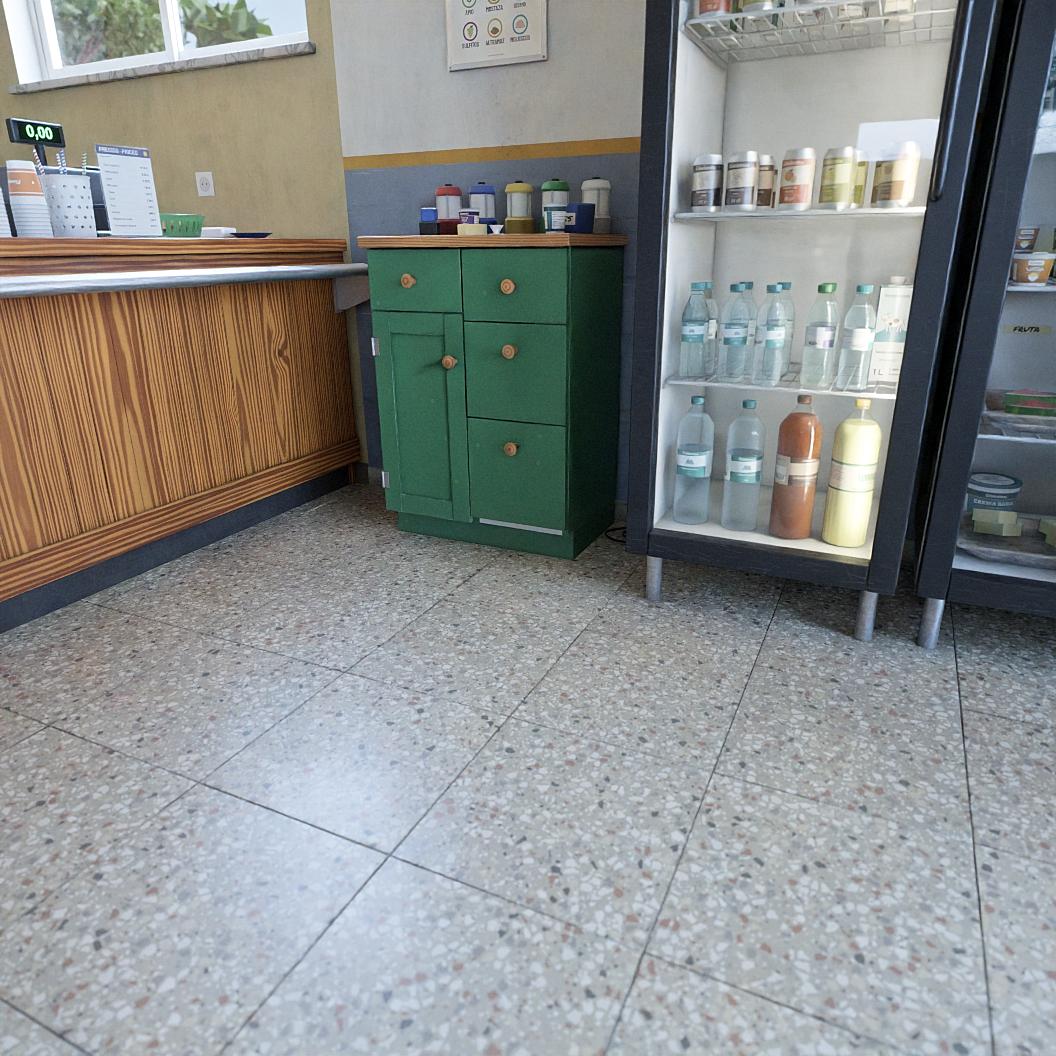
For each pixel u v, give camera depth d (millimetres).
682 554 1813
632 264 2289
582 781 1323
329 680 1639
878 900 1078
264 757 1393
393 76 2426
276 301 2453
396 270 2128
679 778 1328
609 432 2381
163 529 2170
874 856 1155
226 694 1591
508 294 2006
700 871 1131
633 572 2164
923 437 2096
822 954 997
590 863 1147
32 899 1093
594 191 2147
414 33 2354
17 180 1743
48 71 3177
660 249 1616
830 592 2027
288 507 2694
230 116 2737
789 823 1223
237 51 2597
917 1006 928
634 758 1381
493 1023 912
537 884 1110
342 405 2820
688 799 1278
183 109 2815
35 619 1922
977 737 1431
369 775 1343
